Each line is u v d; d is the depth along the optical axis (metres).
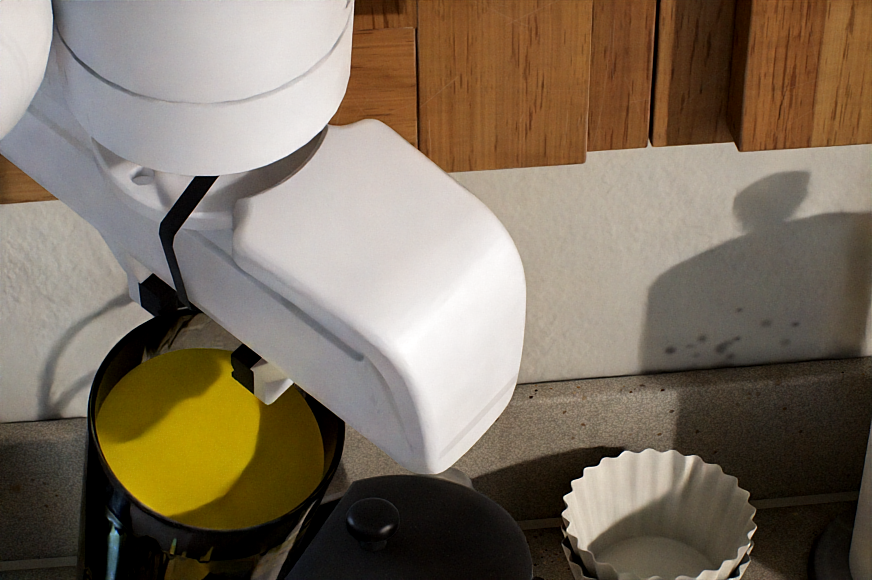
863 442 1.181
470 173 1.058
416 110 0.640
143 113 0.457
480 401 0.517
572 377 1.152
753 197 1.088
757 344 1.152
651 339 1.141
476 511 0.877
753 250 1.110
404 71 0.630
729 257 1.111
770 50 0.640
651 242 1.099
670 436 1.160
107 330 1.094
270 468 0.610
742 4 0.641
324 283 0.482
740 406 1.152
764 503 1.200
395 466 1.151
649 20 0.652
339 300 0.479
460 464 1.155
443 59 0.629
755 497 1.199
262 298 0.523
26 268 1.063
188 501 0.598
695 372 1.152
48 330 1.090
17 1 0.356
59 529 1.152
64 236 1.053
